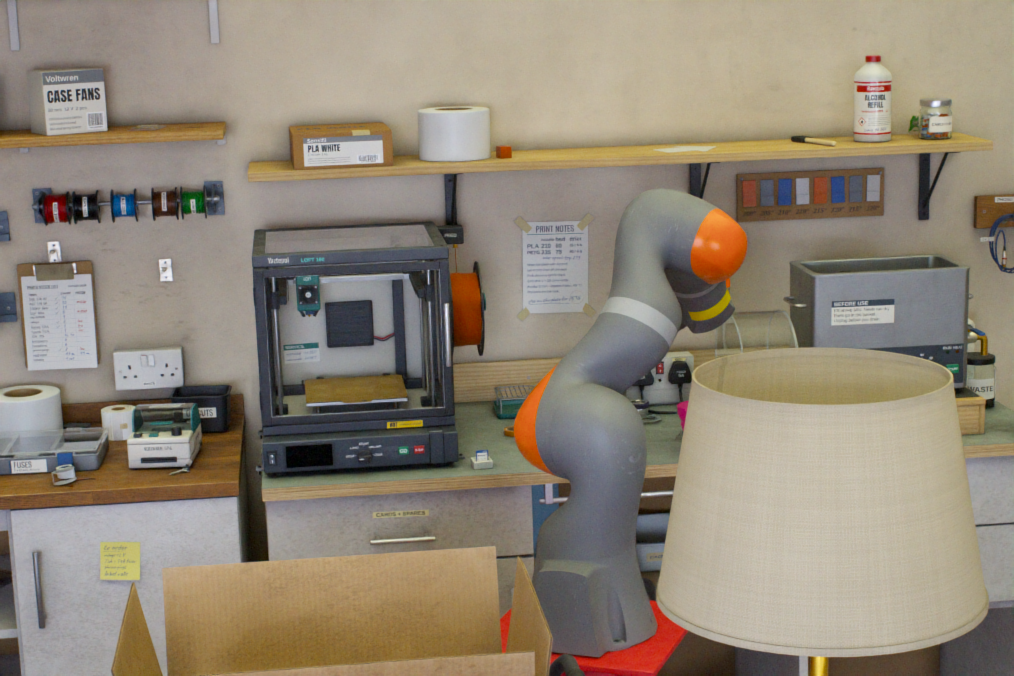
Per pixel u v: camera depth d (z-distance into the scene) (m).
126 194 3.931
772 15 4.088
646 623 3.176
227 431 3.976
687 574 1.855
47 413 3.891
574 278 4.157
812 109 4.143
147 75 3.956
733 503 1.803
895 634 1.774
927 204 4.213
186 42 3.952
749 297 4.218
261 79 3.986
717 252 3.224
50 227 4.000
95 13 3.917
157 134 3.779
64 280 4.004
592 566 3.114
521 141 4.081
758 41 4.097
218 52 3.964
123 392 4.095
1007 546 3.771
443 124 3.877
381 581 2.577
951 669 4.360
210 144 4.003
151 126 3.905
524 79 4.053
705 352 4.212
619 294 3.199
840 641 1.769
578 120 4.086
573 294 4.165
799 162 4.165
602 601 3.122
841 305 3.724
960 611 1.816
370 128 3.886
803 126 4.149
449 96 4.042
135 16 3.928
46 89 3.765
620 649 3.131
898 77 4.151
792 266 3.849
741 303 4.219
